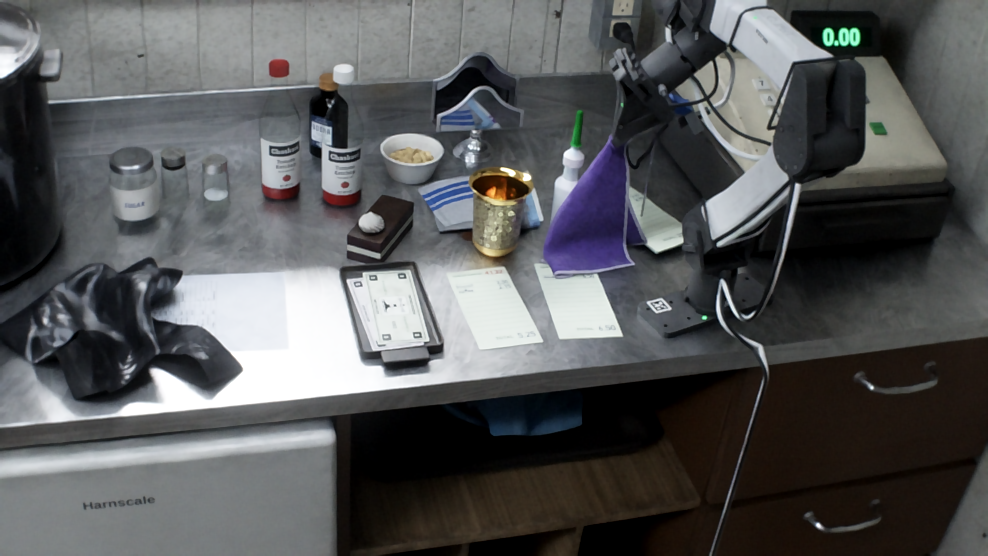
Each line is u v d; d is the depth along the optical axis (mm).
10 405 1293
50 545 1362
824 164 1269
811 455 1695
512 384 1430
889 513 1847
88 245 1573
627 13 1839
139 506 1362
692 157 1836
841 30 1827
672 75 1471
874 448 1729
